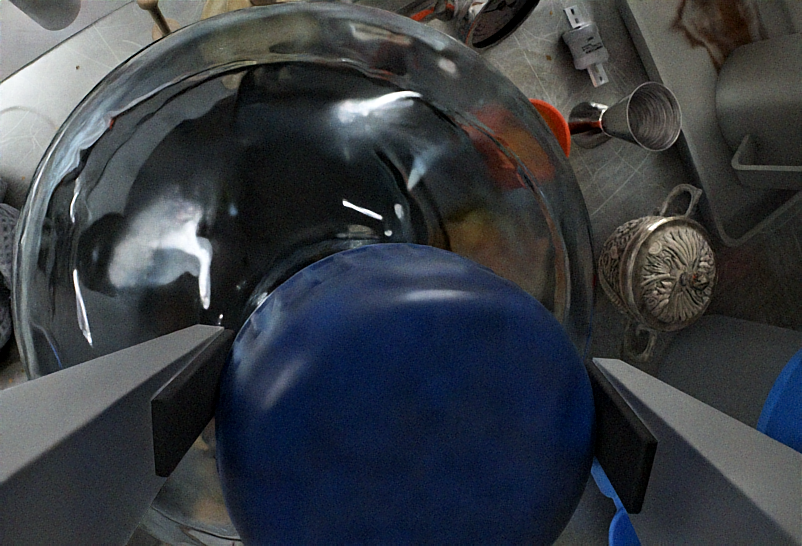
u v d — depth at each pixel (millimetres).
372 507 78
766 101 448
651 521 71
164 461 74
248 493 74
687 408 77
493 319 79
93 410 59
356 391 75
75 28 1087
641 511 74
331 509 77
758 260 558
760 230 554
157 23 338
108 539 60
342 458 76
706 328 515
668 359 530
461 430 80
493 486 82
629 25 474
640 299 439
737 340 470
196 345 89
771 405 391
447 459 80
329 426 75
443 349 77
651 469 73
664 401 80
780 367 408
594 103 471
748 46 490
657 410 76
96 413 58
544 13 464
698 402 80
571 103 481
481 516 83
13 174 381
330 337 74
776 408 391
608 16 479
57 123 385
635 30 469
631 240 447
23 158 381
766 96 447
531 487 84
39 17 964
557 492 85
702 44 503
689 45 499
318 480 76
